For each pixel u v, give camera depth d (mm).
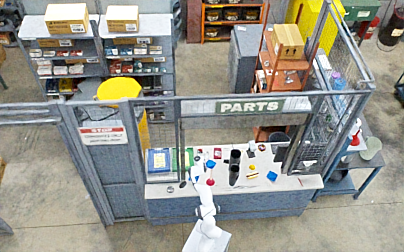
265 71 4867
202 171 3399
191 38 6990
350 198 5152
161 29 4475
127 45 4745
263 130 5702
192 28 6780
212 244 3716
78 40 4756
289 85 4726
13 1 6143
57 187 5023
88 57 4577
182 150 3574
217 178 4069
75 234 4630
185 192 3941
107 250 4527
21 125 2901
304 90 4757
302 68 4407
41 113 2903
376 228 4891
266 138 5607
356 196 5099
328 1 3893
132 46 4738
